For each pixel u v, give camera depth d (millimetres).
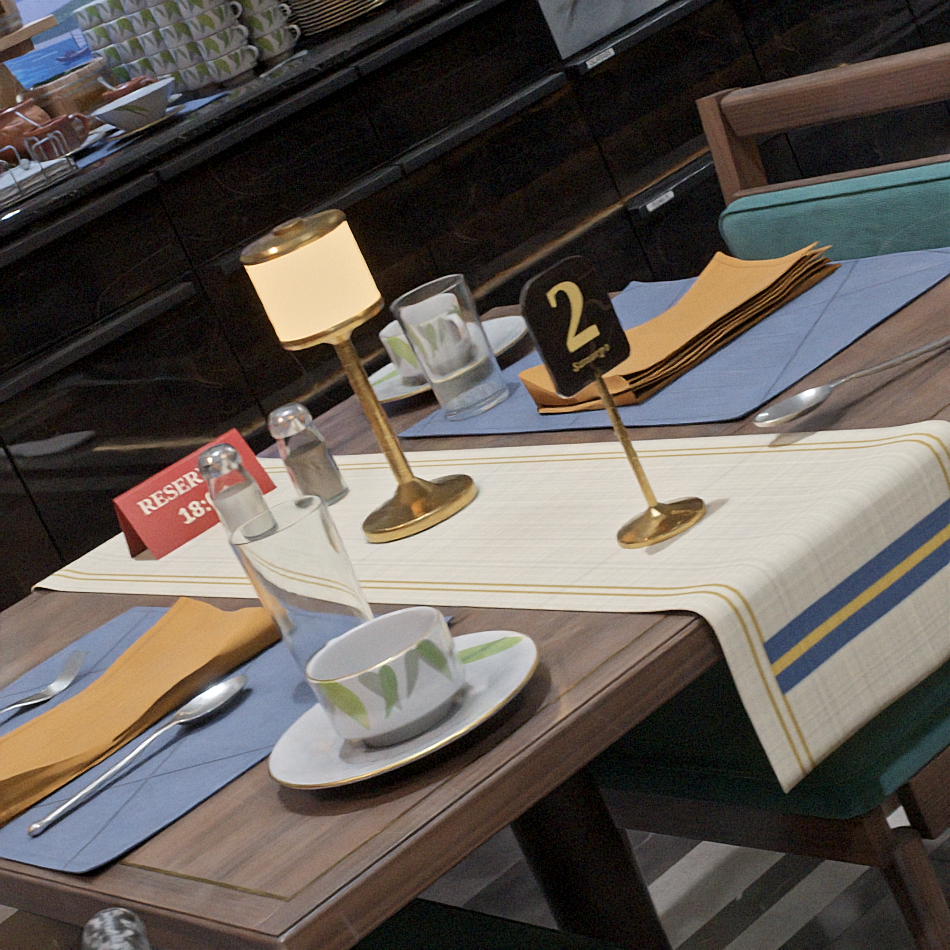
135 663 1801
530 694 1461
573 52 4710
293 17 4737
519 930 1829
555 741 1400
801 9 5056
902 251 2143
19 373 4029
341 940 1314
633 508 1703
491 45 4598
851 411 1704
